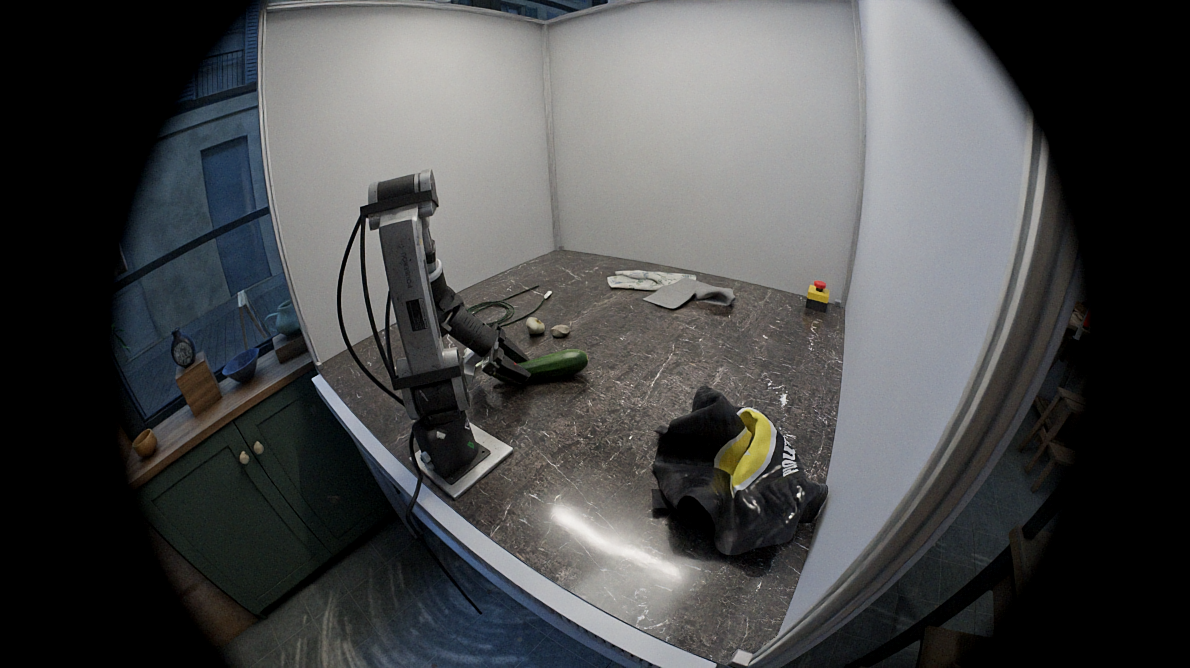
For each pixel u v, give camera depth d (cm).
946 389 14.7
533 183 138.0
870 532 19.8
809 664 72.7
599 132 124.4
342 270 41.0
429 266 56.0
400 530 127.1
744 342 86.3
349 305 90.3
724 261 122.2
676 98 103.0
